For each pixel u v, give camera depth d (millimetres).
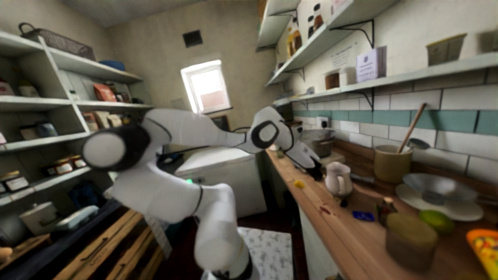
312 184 623
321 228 411
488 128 334
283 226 1323
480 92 334
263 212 1559
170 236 1409
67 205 923
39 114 889
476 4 311
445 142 420
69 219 693
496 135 326
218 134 443
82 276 653
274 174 1424
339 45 744
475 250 256
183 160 1996
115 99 1272
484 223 316
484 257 236
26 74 846
